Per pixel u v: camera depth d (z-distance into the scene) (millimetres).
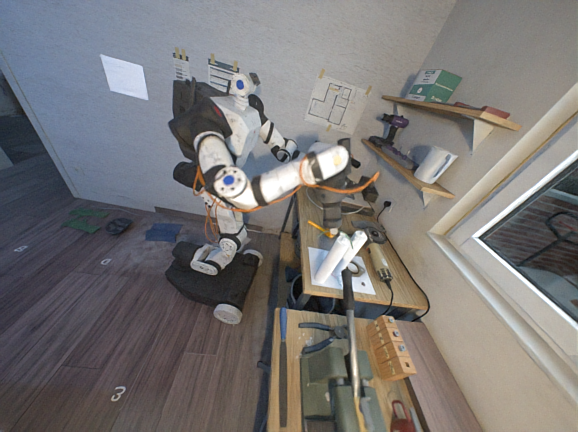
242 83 612
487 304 610
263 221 2030
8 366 890
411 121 1163
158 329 1169
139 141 1490
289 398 516
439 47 1049
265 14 1033
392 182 1230
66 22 1053
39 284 1190
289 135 1452
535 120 587
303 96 1284
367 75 1205
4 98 2662
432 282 824
